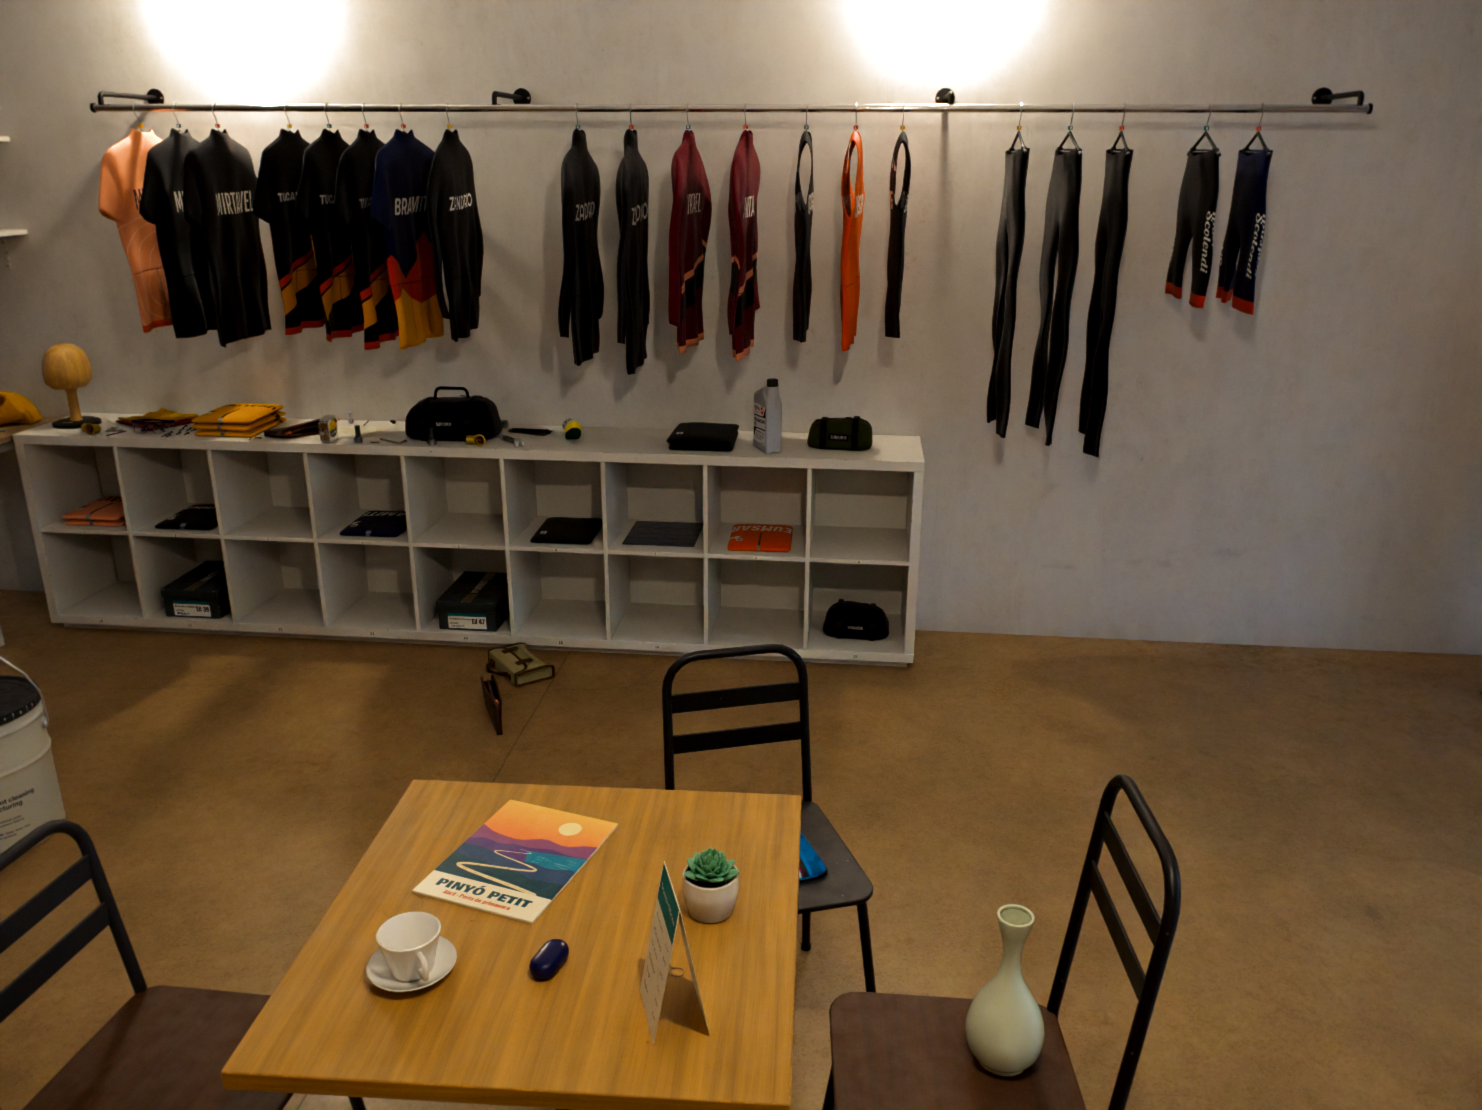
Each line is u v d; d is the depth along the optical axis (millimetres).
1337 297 4040
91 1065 1797
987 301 4169
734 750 3673
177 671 4214
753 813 1960
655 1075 1401
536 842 1866
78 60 4226
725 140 4082
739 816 1951
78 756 3618
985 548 4473
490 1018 1492
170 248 3895
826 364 4304
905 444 4222
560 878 1773
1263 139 3901
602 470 4114
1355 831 3248
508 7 4013
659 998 1440
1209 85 3864
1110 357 4188
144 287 3998
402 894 1741
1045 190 4026
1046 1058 1820
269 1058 1425
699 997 1470
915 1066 1803
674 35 3987
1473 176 3871
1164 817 3312
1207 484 4302
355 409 4556
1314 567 4362
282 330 4481
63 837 3190
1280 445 4227
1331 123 3863
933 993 2611
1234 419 4214
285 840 3181
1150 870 3066
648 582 4658
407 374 4487
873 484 4427
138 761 3590
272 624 4458
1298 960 2725
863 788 3456
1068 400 4254
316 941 1636
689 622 4496
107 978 2646
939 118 3985
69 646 4422
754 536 4293
